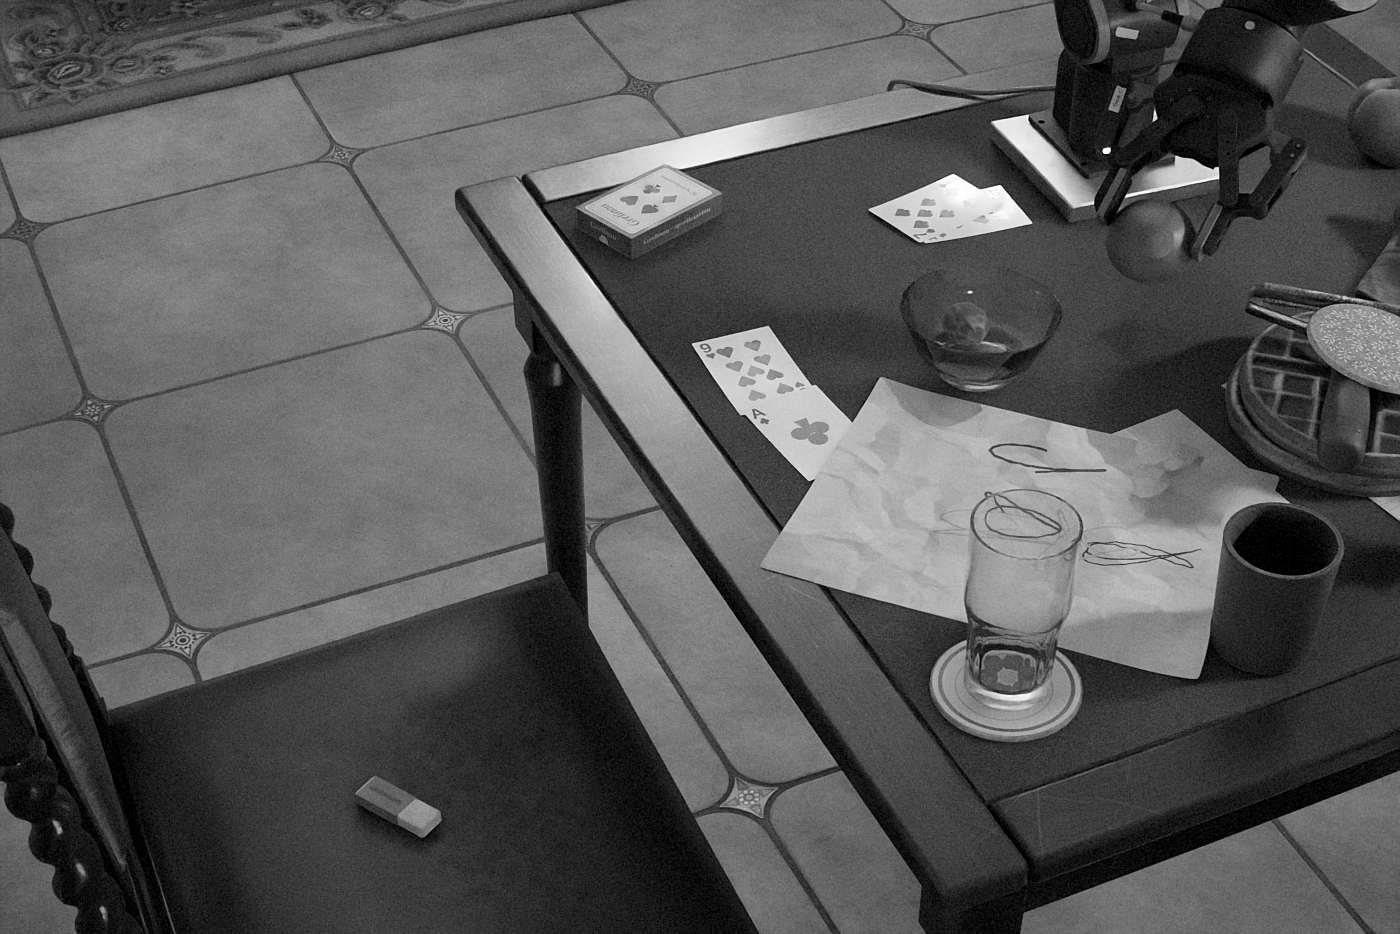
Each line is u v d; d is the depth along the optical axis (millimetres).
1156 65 1712
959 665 1346
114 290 2901
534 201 1750
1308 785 1393
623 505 2562
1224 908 2099
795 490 1478
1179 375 1573
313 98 3277
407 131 3200
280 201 3061
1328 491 1474
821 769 2246
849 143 1814
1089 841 1243
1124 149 1480
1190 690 1333
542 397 1848
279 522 2541
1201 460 1497
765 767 2249
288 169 3125
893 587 1404
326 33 3398
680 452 1508
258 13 3457
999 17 3458
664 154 1801
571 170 1783
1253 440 1494
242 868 1555
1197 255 1454
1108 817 1255
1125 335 1610
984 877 1223
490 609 1764
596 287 1658
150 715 1679
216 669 2358
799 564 1421
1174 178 1741
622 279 1666
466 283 2904
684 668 2358
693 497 1472
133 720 1682
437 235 2991
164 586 2461
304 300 2878
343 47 3364
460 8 3457
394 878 1549
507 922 1516
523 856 1562
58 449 2646
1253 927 2081
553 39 3407
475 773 1625
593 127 3203
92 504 2567
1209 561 1420
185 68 3324
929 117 1845
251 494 2580
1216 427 1527
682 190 1724
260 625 2410
